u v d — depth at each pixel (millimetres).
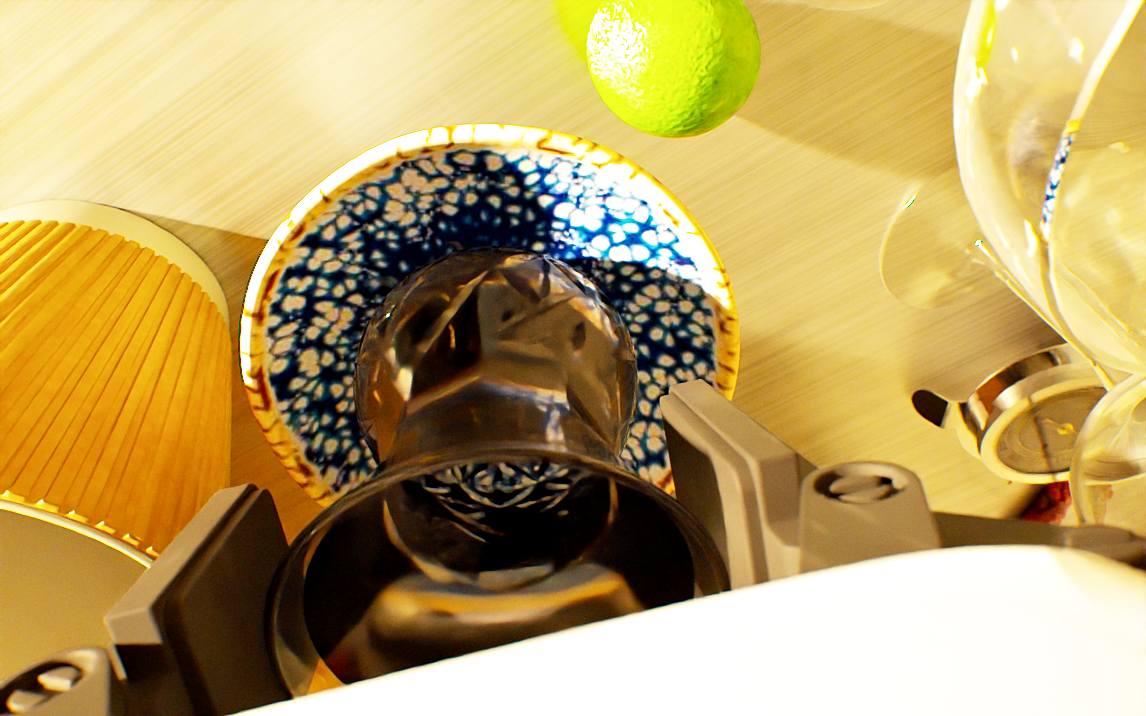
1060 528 73
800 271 260
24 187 198
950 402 301
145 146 196
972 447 319
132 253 191
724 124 218
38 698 72
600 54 173
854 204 245
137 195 204
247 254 222
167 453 155
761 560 88
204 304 205
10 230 182
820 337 284
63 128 189
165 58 182
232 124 195
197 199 208
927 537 66
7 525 206
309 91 193
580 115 209
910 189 244
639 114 178
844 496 78
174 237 213
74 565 206
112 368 158
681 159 223
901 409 322
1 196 198
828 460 339
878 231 254
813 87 215
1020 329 299
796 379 298
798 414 313
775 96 215
